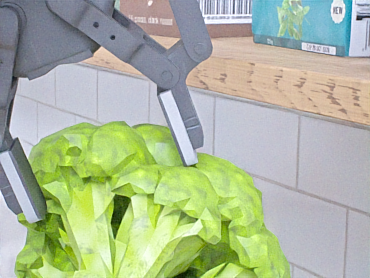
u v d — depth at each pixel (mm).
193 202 400
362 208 791
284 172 886
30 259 448
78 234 425
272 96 543
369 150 778
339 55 608
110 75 1205
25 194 416
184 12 392
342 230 817
